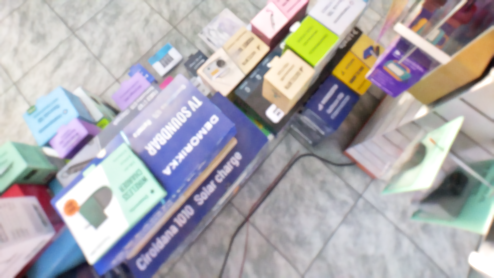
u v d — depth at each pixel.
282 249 1.184
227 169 0.796
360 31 1.114
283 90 0.730
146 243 0.734
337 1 0.821
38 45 1.626
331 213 1.227
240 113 0.854
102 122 1.031
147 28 1.630
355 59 1.071
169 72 1.520
